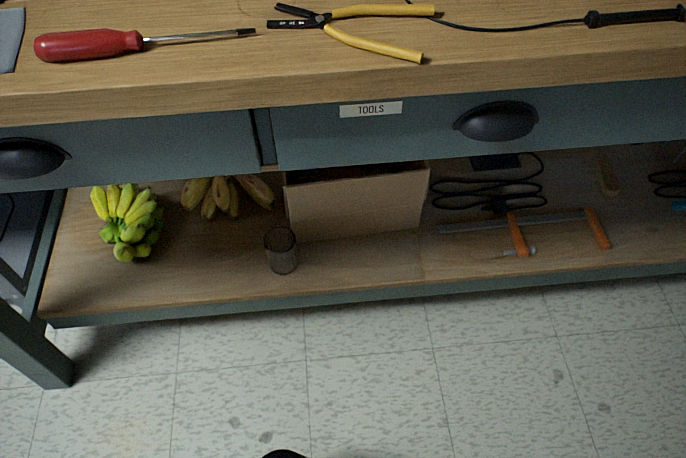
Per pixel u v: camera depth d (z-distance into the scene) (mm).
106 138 606
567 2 574
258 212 1272
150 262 1197
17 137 592
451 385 1250
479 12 566
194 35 534
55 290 1159
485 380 1256
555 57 527
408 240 1221
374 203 1134
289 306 1217
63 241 1232
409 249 1207
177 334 1332
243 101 535
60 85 508
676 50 533
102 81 511
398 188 1106
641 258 1186
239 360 1292
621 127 670
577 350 1295
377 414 1215
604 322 1336
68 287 1163
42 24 564
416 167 1170
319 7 575
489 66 528
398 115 619
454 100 608
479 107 617
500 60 523
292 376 1268
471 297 1380
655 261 1188
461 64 523
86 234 1242
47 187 662
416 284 1171
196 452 1174
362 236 1229
